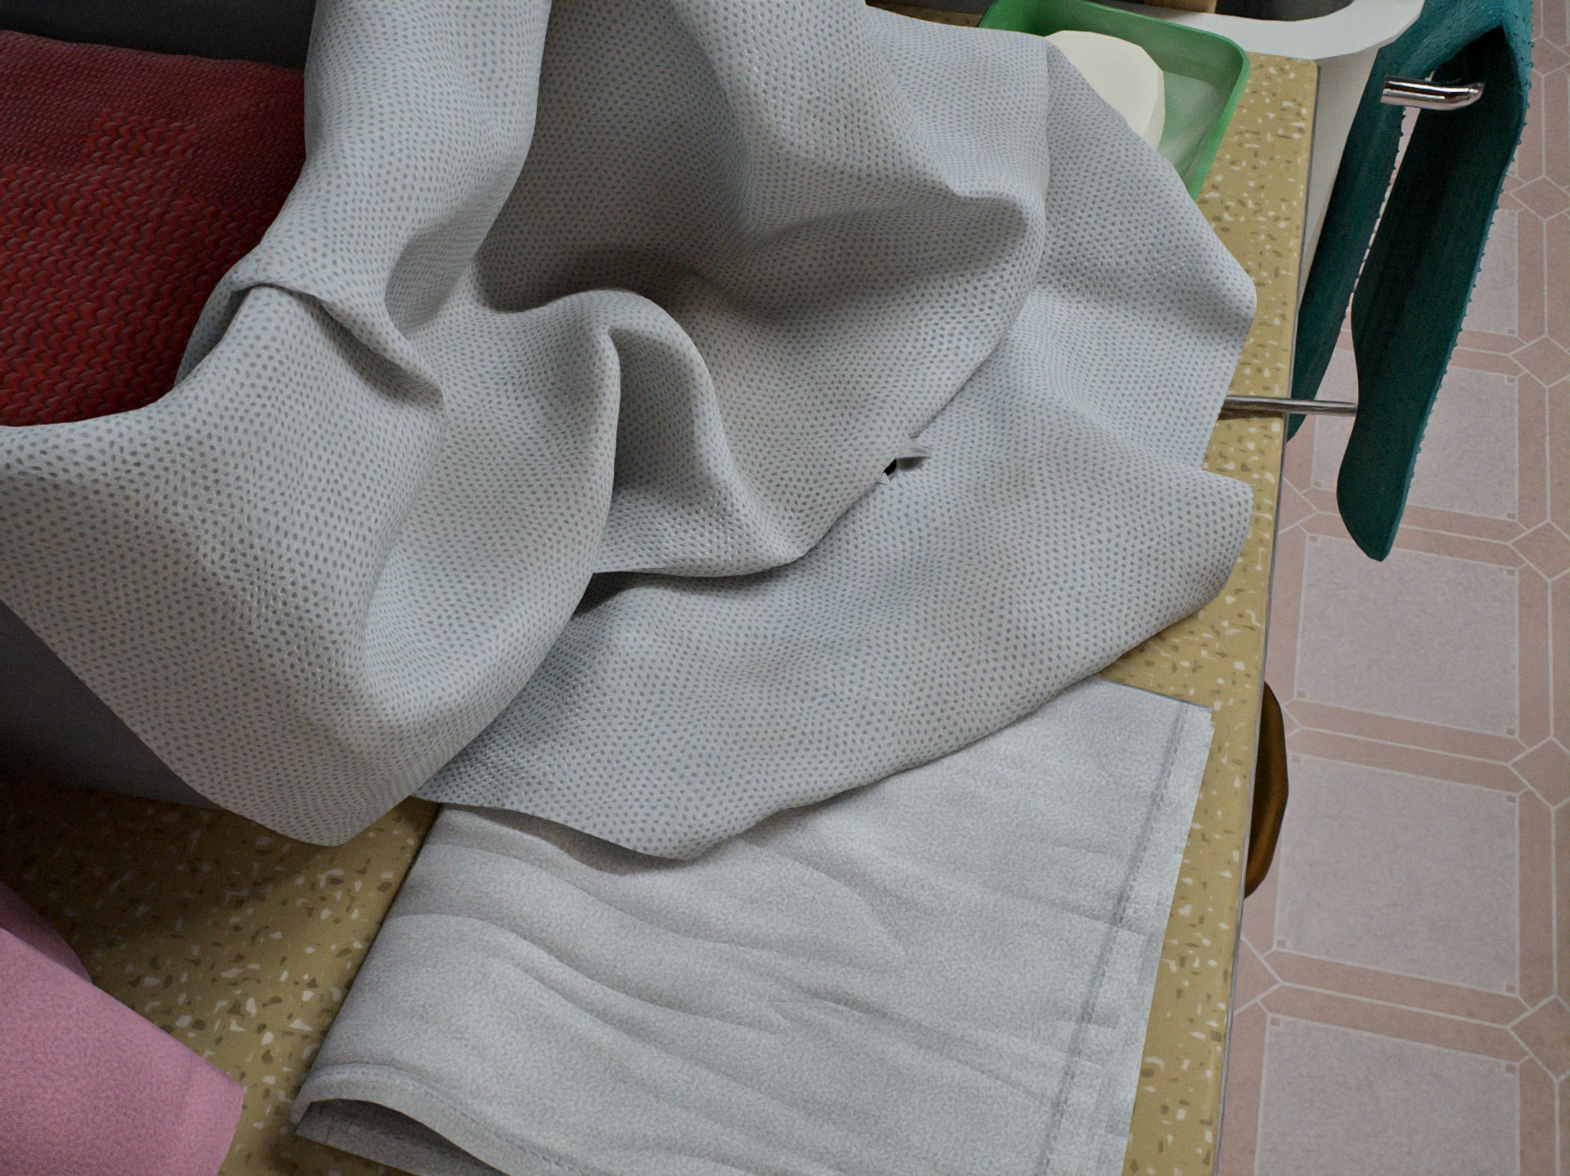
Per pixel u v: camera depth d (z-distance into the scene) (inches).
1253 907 58.30
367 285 16.30
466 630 18.54
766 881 19.51
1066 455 21.47
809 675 20.16
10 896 18.53
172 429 14.89
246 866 19.79
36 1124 15.76
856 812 19.98
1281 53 28.90
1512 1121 54.31
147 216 24.75
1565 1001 56.48
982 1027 18.51
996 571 20.72
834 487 21.26
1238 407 23.36
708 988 18.80
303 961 19.15
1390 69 34.54
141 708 16.54
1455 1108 54.53
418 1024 17.90
